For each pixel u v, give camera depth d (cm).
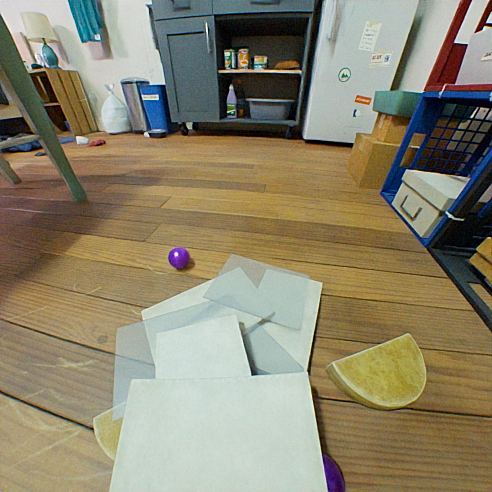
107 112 160.3
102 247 44.0
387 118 63.6
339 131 123.4
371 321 30.3
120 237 47.1
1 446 17.3
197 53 113.4
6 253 41.7
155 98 141.6
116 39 148.4
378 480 16.4
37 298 32.4
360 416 20.6
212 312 28.0
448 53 42.2
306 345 25.4
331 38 94.3
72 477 16.1
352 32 91.3
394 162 61.4
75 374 23.4
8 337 26.5
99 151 121.0
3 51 36.1
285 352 24.8
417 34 93.8
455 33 39.7
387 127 63.0
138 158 103.9
